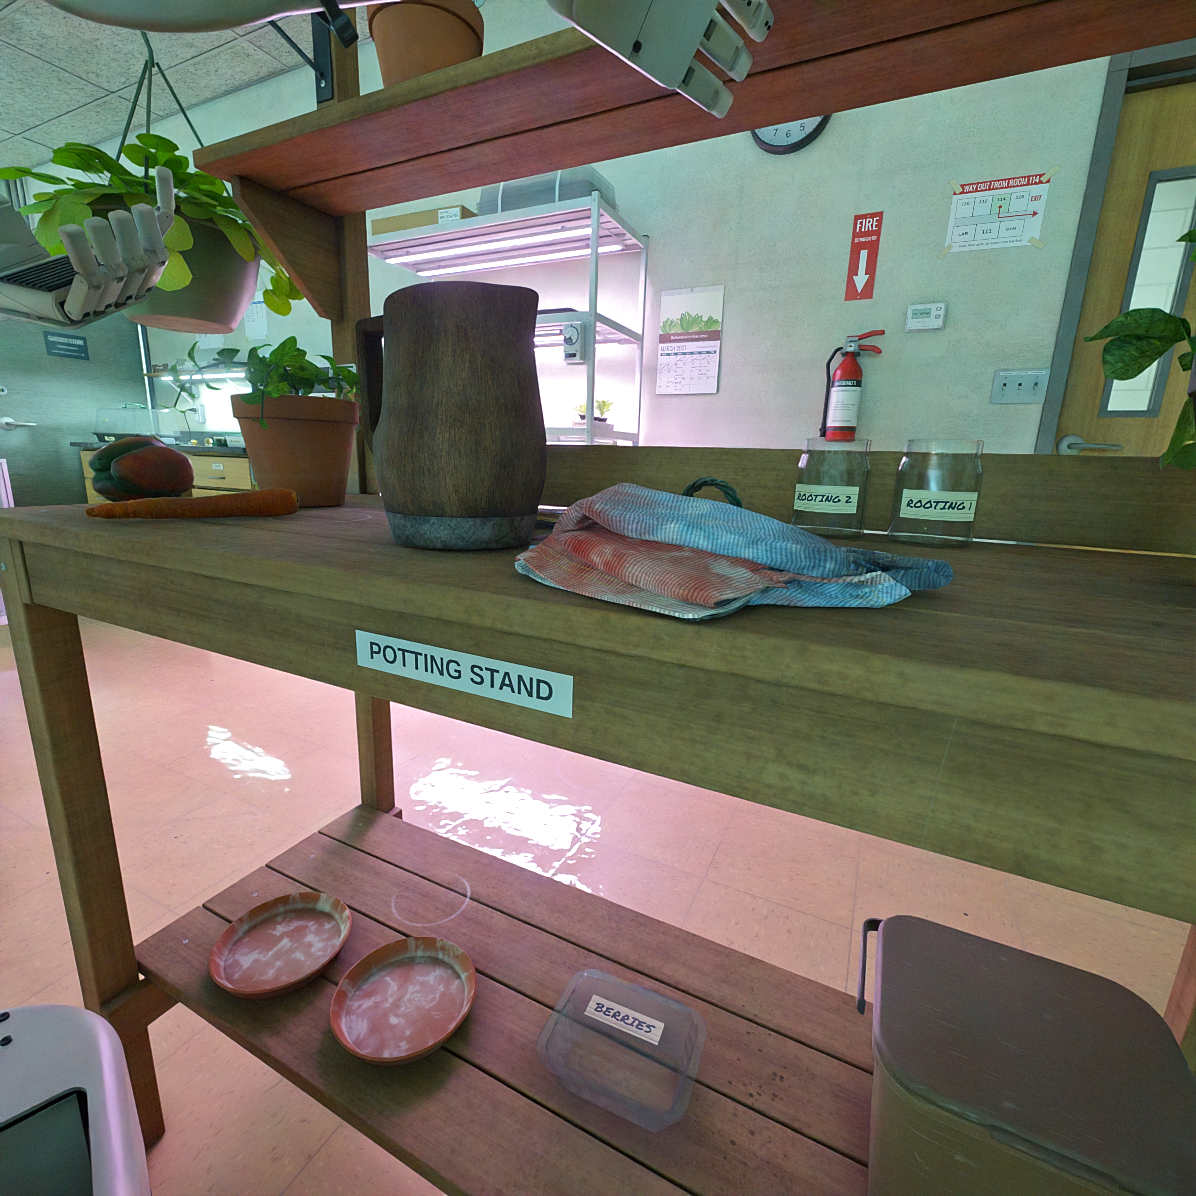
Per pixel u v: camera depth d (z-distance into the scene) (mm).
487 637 335
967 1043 462
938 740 240
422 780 1675
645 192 2561
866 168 2192
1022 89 1960
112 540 458
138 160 801
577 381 2870
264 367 605
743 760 279
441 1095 603
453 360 391
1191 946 597
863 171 2198
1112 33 456
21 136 4094
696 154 2442
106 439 3865
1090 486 550
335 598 356
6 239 501
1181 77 1845
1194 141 1886
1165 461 430
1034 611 300
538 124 606
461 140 642
